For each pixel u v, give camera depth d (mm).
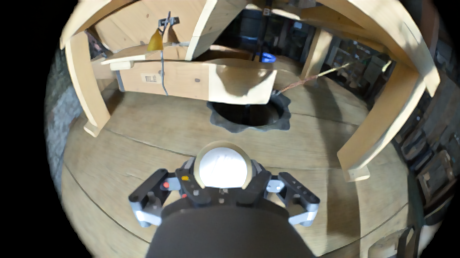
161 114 394
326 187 309
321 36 587
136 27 201
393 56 253
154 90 386
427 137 958
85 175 123
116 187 172
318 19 346
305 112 561
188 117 412
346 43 3899
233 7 329
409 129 1493
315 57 676
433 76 93
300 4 2605
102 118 263
